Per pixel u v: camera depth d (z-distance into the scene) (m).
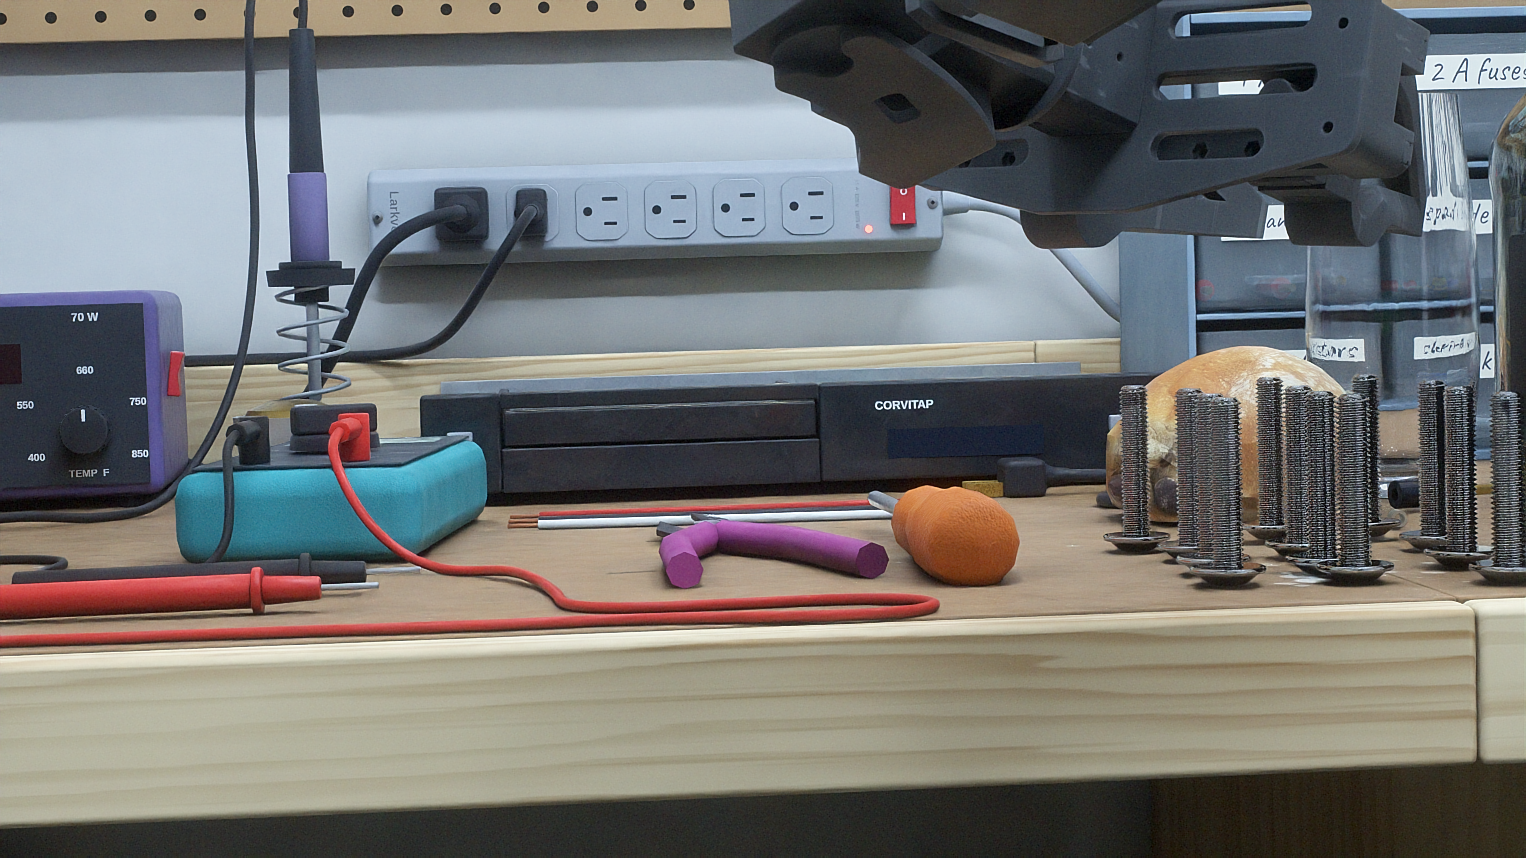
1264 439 0.871
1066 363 1.365
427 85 1.360
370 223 1.326
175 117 1.351
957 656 0.690
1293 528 0.819
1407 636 0.699
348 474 0.890
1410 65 0.587
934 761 0.691
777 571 0.832
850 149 1.378
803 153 1.376
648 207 1.334
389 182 1.325
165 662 0.675
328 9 1.331
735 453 1.126
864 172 0.595
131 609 0.751
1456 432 0.780
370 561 0.896
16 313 1.158
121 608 0.750
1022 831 1.405
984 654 0.690
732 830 1.393
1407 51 0.586
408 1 1.333
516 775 0.683
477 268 1.367
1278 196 0.623
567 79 1.365
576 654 0.682
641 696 0.684
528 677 0.682
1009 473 1.086
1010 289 1.388
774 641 0.686
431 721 0.681
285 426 1.158
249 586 0.752
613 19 1.341
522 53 1.363
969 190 0.650
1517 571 0.732
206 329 1.358
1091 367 1.370
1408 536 0.829
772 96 1.374
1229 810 1.224
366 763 0.680
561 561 0.883
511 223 1.329
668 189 1.334
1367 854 1.007
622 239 1.335
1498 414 0.738
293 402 1.172
